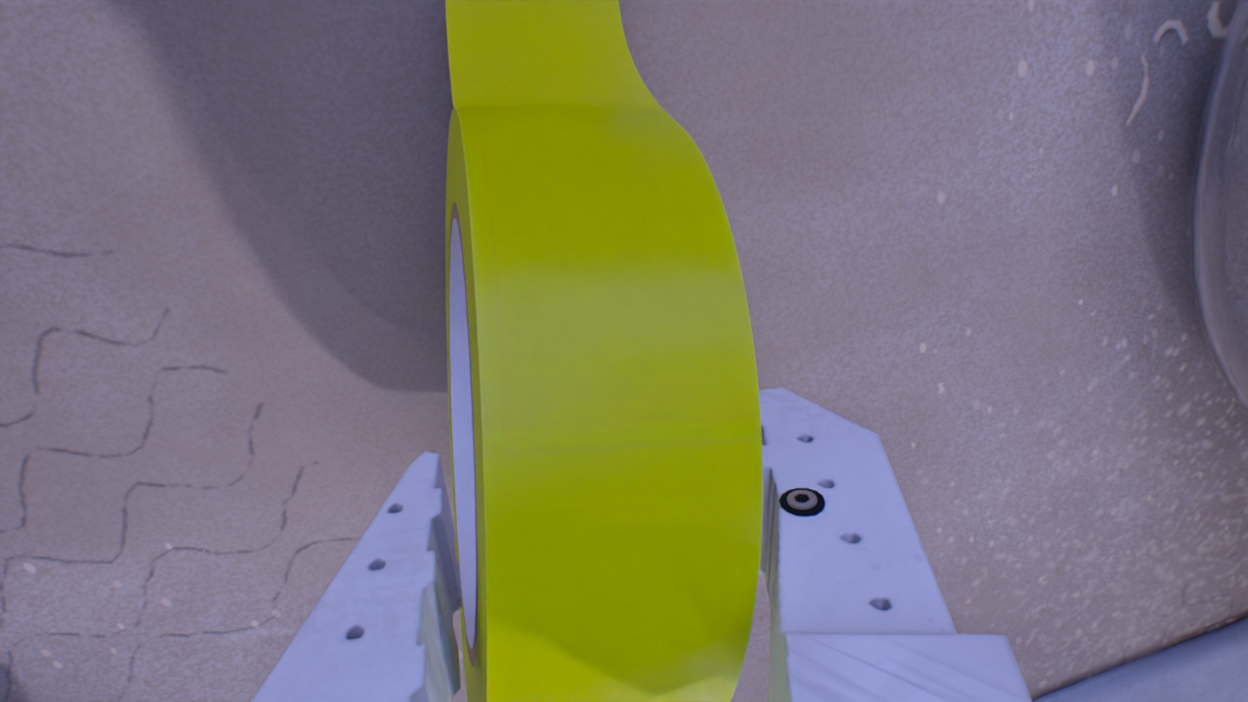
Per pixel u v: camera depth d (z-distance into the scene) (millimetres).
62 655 183
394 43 140
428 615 88
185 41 132
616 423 82
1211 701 305
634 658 88
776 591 88
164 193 143
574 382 82
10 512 164
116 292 149
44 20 126
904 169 173
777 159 166
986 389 208
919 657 63
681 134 105
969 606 248
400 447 177
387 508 101
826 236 177
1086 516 241
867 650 63
